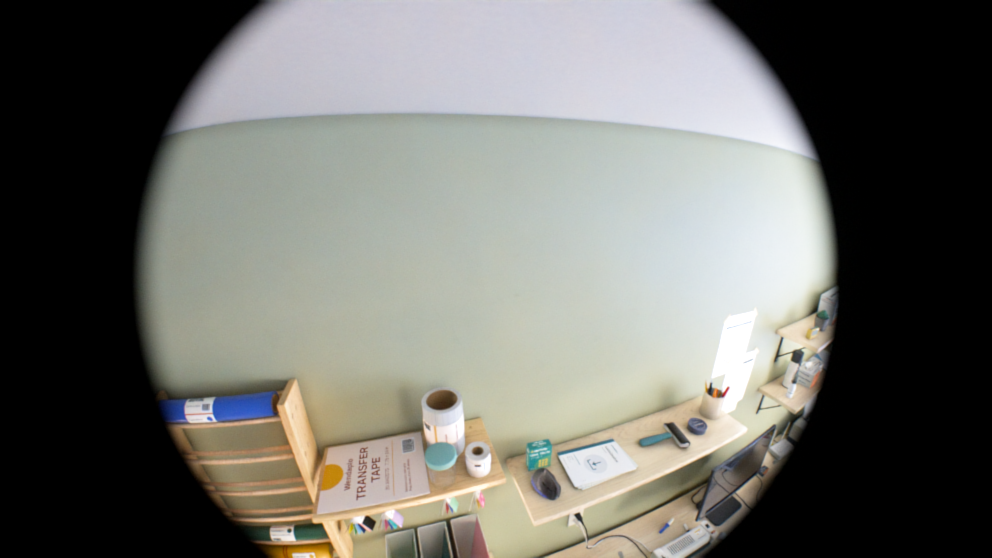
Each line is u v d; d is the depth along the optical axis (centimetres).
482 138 69.9
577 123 75.3
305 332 70.1
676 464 90.9
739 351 123.0
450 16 25.9
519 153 73.3
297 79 38.1
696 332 109.8
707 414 108.4
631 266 92.1
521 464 96.3
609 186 82.6
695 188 91.6
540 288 85.0
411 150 66.4
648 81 43.8
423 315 77.4
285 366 70.8
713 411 106.8
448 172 69.9
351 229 67.2
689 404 117.6
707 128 79.0
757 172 98.7
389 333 76.1
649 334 102.2
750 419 146.3
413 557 94.3
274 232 62.7
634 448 99.3
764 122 62.5
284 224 62.9
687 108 58.7
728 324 115.0
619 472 89.3
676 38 28.5
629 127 79.6
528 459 92.8
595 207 83.1
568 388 98.0
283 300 66.9
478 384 87.7
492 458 76.1
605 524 130.5
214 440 69.8
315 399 75.1
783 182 104.9
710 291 106.2
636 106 59.9
